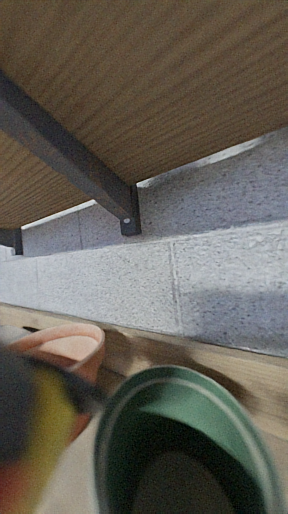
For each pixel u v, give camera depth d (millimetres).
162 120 122
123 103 108
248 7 70
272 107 117
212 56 86
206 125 129
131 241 247
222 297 183
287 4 69
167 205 215
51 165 130
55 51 80
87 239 299
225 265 180
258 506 72
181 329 211
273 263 158
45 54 81
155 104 110
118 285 262
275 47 83
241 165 170
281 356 158
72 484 108
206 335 192
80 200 258
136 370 201
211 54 85
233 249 176
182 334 210
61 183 203
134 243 246
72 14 69
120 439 101
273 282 159
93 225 290
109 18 70
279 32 78
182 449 121
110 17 70
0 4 65
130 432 111
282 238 154
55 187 212
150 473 111
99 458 81
